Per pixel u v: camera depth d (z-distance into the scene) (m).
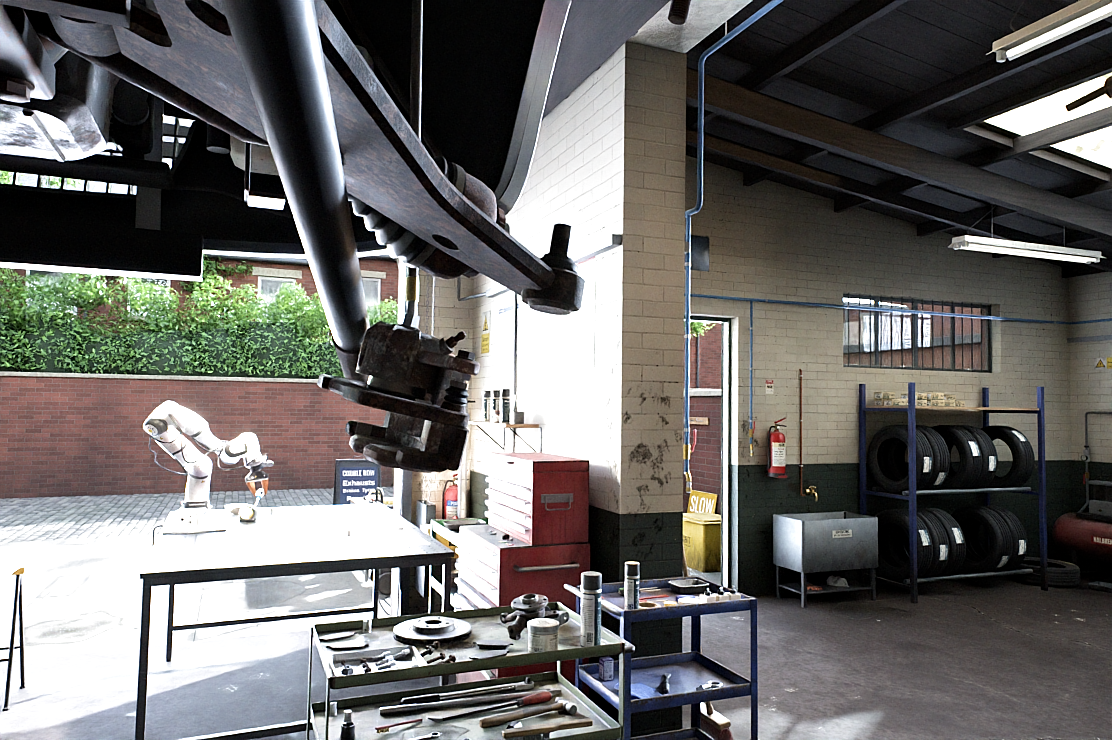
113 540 9.028
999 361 7.947
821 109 5.482
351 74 0.409
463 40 1.196
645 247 3.623
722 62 5.018
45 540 9.026
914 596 6.564
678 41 3.624
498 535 3.806
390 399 0.634
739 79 5.209
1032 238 7.116
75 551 8.366
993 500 7.827
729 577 6.739
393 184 0.524
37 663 4.831
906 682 4.662
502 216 0.680
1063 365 8.280
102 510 11.488
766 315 6.863
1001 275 7.982
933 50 4.595
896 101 5.236
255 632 5.471
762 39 4.694
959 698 4.428
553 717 2.567
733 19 4.529
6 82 0.533
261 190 1.296
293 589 6.725
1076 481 8.219
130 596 6.461
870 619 6.033
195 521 4.219
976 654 5.233
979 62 4.659
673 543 3.624
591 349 3.850
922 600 6.674
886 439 7.023
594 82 3.922
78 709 4.118
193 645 5.178
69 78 0.604
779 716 4.105
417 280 0.729
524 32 1.068
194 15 0.416
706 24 3.463
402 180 0.510
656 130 3.667
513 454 4.017
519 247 0.572
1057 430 8.210
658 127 3.672
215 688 4.410
